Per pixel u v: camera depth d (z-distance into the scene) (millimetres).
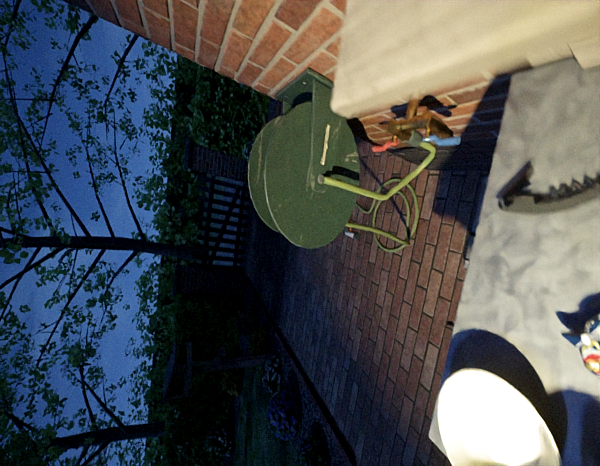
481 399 360
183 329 4095
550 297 306
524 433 314
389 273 1573
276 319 3176
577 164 294
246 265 4719
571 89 304
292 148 672
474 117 673
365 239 1798
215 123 3791
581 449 274
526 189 336
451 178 1260
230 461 4514
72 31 8596
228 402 4744
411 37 141
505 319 345
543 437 294
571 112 302
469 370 339
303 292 2582
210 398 4569
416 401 1335
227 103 3852
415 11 140
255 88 850
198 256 4273
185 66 11858
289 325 2820
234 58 679
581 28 86
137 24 632
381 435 1526
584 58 278
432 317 1292
